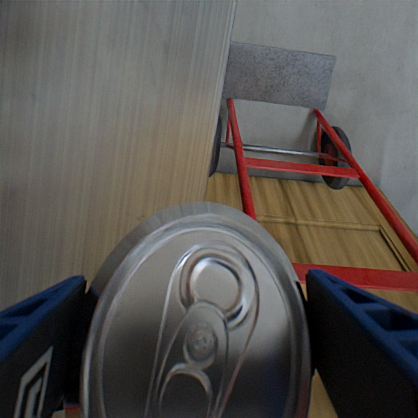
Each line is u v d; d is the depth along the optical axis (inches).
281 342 3.35
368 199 48.32
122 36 11.69
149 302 3.39
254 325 3.41
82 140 12.09
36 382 2.76
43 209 12.34
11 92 11.66
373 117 50.08
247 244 3.91
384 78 49.35
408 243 26.20
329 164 45.51
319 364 3.60
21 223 12.35
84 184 12.33
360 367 2.70
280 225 41.50
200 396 3.05
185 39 11.87
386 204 30.16
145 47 11.80
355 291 3.47
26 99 11.74
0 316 2.93
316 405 24.33
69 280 3.83
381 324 3.02
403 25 48.44
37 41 11.49
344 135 44.56
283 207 43.93
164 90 12.07
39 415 2.83
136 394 2.99
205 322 3.34
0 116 11.75
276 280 3.73
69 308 3.46
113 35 11.66
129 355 3.14
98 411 2.95
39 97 11.76
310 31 47.50
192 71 12.05
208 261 3.69
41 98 11.77
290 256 37.25
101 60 11.75
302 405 3.02
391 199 52.24
